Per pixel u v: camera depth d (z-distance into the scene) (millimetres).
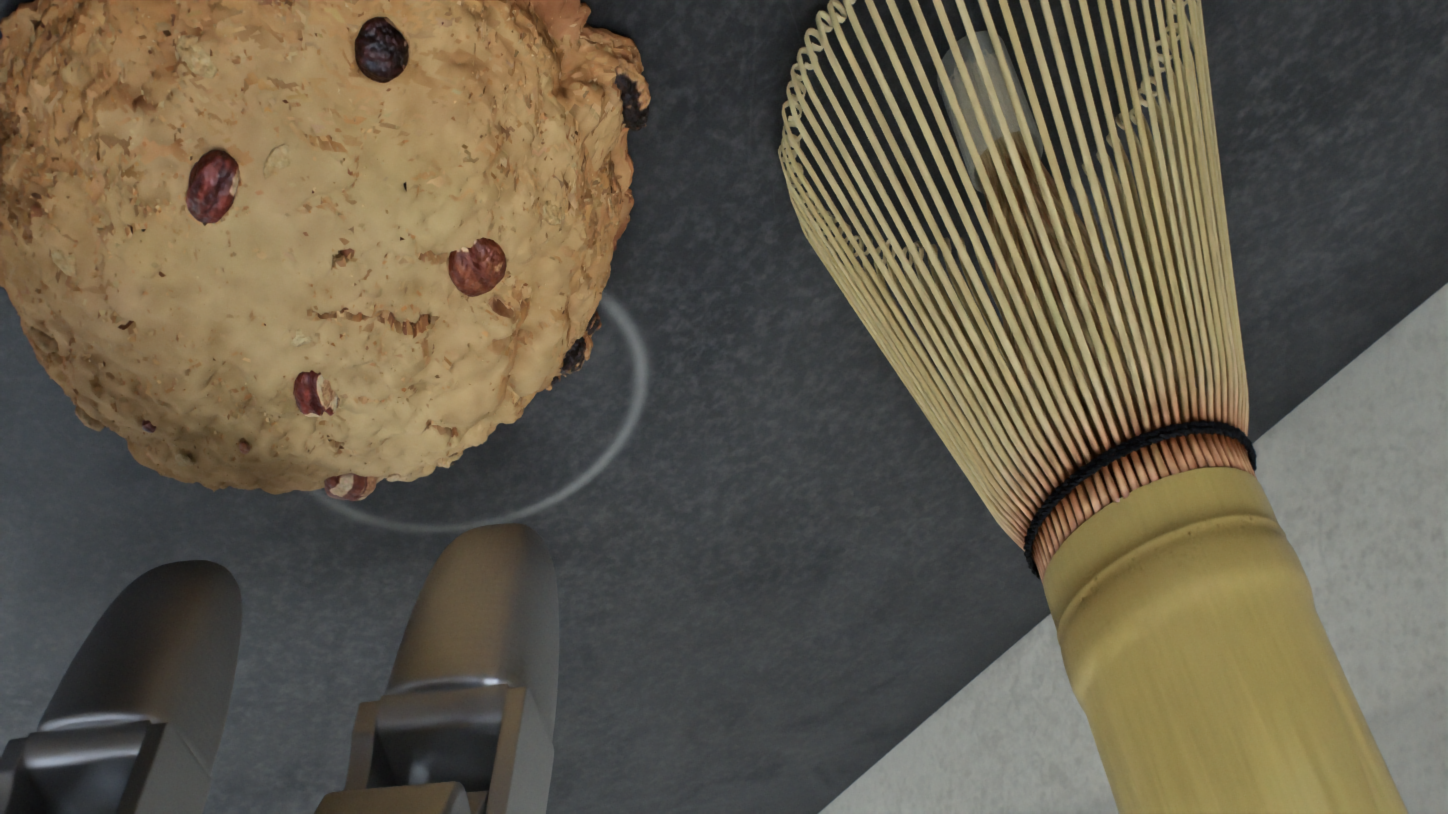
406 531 254
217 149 158
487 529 209
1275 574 147
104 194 159
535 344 192
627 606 296
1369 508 300
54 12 157
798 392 253
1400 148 244
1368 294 277
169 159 156
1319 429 312
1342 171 245
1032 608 348
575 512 264
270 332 174
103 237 163
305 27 154
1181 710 142
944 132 168
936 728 398
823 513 287
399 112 161
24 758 198
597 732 338
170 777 195
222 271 166
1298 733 138
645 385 240
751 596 306
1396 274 274
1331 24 216
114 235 161
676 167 203
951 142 167
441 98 162
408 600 272
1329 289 272
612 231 196
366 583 264
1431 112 239
